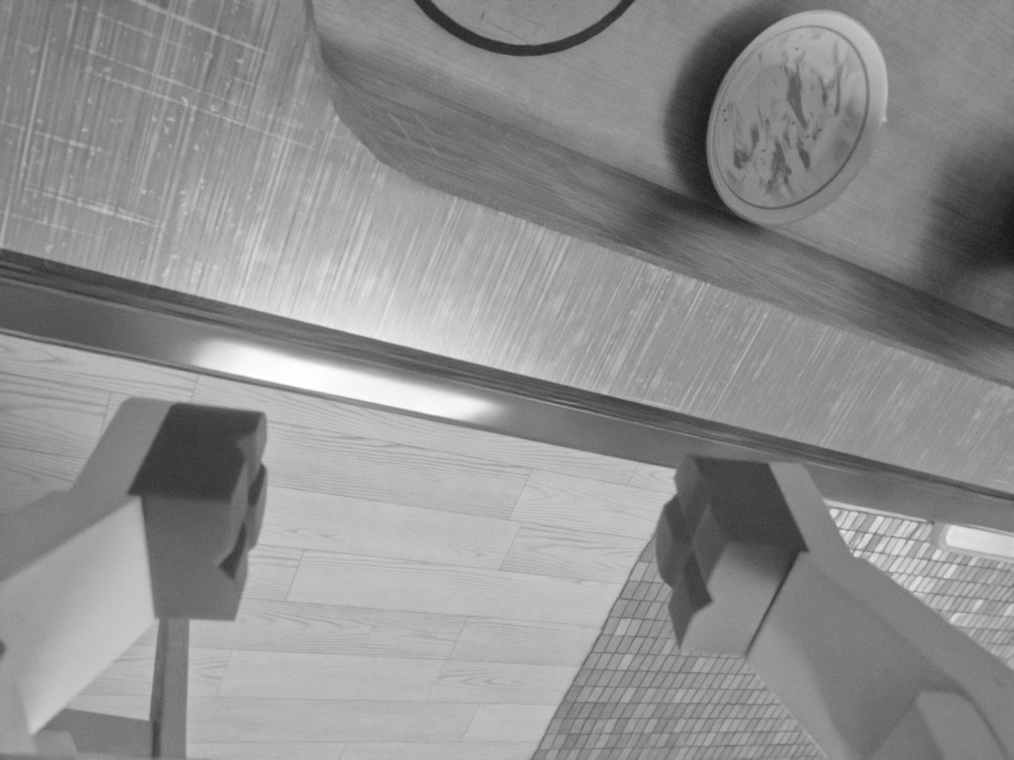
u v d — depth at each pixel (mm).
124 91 204
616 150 459
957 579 2040
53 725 873
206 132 215
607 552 1578
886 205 549
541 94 434
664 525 104
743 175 490
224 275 234
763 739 2094
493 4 400
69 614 73
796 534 88
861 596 81
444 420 276
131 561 78
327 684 1496
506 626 1582
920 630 78
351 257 244
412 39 399
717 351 309
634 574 1626
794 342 320
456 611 1517
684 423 317
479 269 260
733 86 460
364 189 235
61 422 1100
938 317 515
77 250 218
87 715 906
